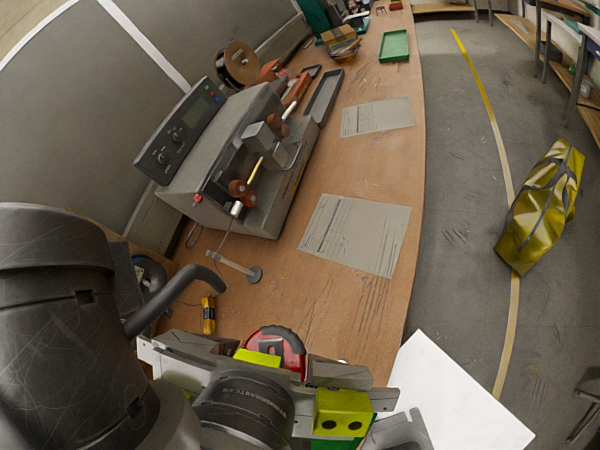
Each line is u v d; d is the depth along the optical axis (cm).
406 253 37.2
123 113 51.2
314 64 94.6
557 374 43.9
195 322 51.5
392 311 33.7
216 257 39.0
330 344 35.5
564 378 39.7
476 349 76.6
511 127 113.8
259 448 5.6
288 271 46.6
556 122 92.4
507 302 78.3
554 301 62.7
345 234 44.6
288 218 53.6
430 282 103.8
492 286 86.1
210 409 6.8
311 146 59.9
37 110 26.6
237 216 43.6
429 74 177.7
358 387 12.4
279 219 50.8
